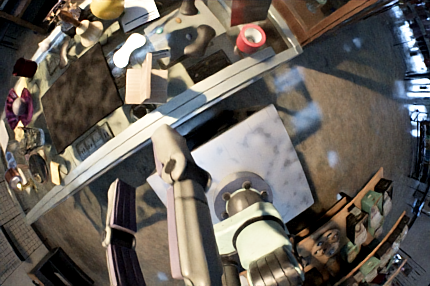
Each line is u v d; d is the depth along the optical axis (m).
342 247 1.008
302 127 1.358
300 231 1.387
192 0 0.341
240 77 0.384
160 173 0.063
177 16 0.549
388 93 1.336
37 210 0.422
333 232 0.936
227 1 1.202
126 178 1.376
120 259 0.054
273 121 0.448
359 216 0.850
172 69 0.798
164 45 0.564
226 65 0.782
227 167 0.461
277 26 0.379
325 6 0.732
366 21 1.203
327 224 0.949
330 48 1.268
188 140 1.125
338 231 0.922
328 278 1.081
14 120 0.305
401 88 1.330
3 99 1.189
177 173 0.054
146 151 1.350
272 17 0.370
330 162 1.411
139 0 0.332
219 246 0.290
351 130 1.378
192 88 0.385
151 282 1.568
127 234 0.072
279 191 0.475
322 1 0.601
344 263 0.978
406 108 1.374
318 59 1.283
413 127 1.426
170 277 1.550
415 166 1.442
